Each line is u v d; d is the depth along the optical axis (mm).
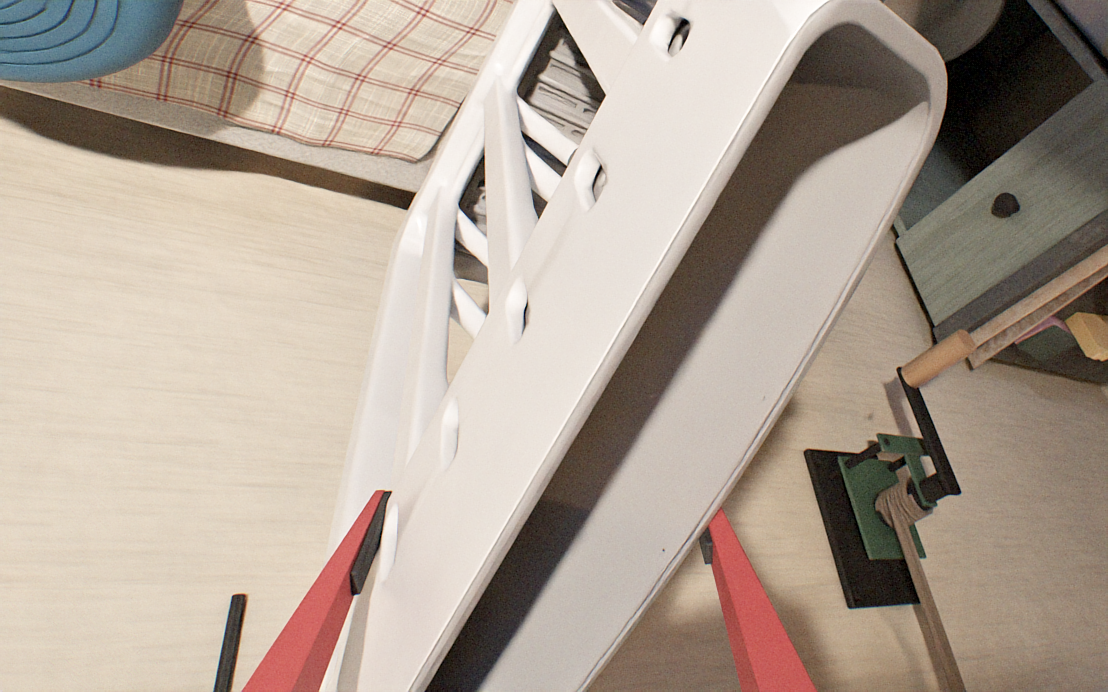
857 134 160
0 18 388
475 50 538
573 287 142
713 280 178
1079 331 1081
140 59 427
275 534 486
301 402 549
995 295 1037
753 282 173
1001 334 1087
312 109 548
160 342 519
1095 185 974
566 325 138
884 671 701
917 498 745
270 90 530
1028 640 845
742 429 176
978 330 1063
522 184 266
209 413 509
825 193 164
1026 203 1048
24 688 374
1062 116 1041
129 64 428
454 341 659
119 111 520
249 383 537
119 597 421
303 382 560
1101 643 919
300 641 145
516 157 290
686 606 625
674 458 181
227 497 484
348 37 509
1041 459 1119
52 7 386
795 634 670
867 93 157
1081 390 1360
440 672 204
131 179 581
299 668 138
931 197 1391
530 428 133
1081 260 972
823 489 793
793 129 169
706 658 606
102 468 455
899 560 790
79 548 424
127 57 420
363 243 669
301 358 570
